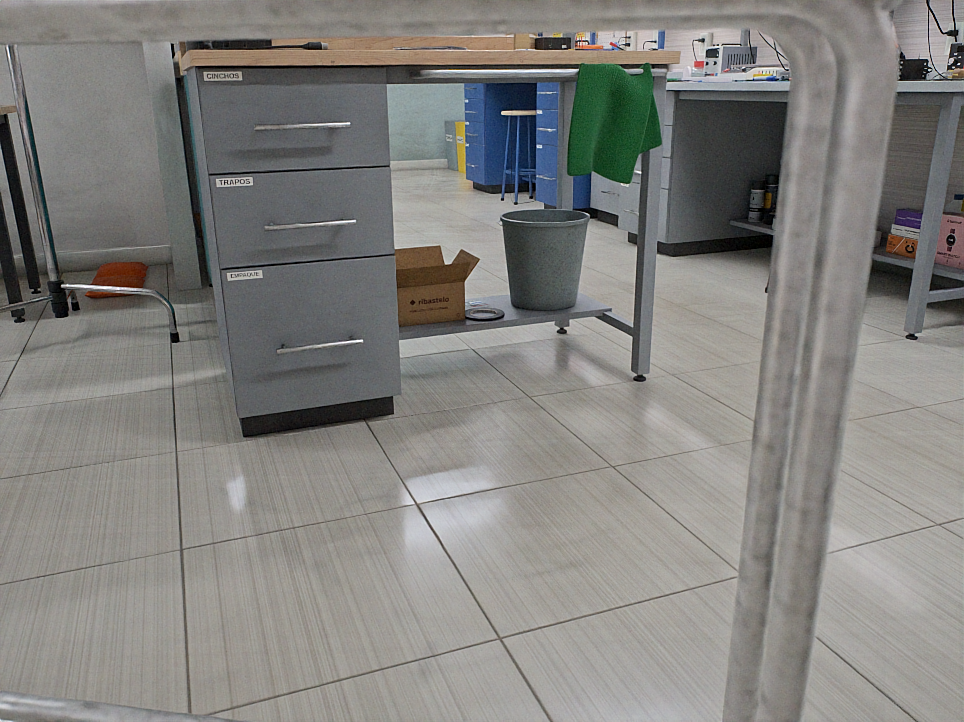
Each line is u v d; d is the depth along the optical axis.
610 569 1.420
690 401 2.158
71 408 2.161
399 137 7.851
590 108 1.865
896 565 1.422
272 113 1.718
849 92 0.363
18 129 3.520
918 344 2.594
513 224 2.349
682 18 0.465
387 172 1.843
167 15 0.402
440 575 1.409
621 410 2.106
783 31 0.459
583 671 1.176
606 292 3.278
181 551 1.495
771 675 0.469
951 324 2.799
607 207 4.729
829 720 1.081
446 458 1.848
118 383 2.339
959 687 1.136
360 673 1.178
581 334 2.742
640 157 3.971
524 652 1.217
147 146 3.720
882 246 3.295
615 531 1.540
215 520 1.596
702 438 1.937
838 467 0.422
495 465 1.812
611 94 1.886
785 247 0.496
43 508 1.650
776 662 0.464
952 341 2.620
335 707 1.114
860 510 1.604
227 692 1.144
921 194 3.364
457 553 1.475
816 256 0.395
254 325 1.840
